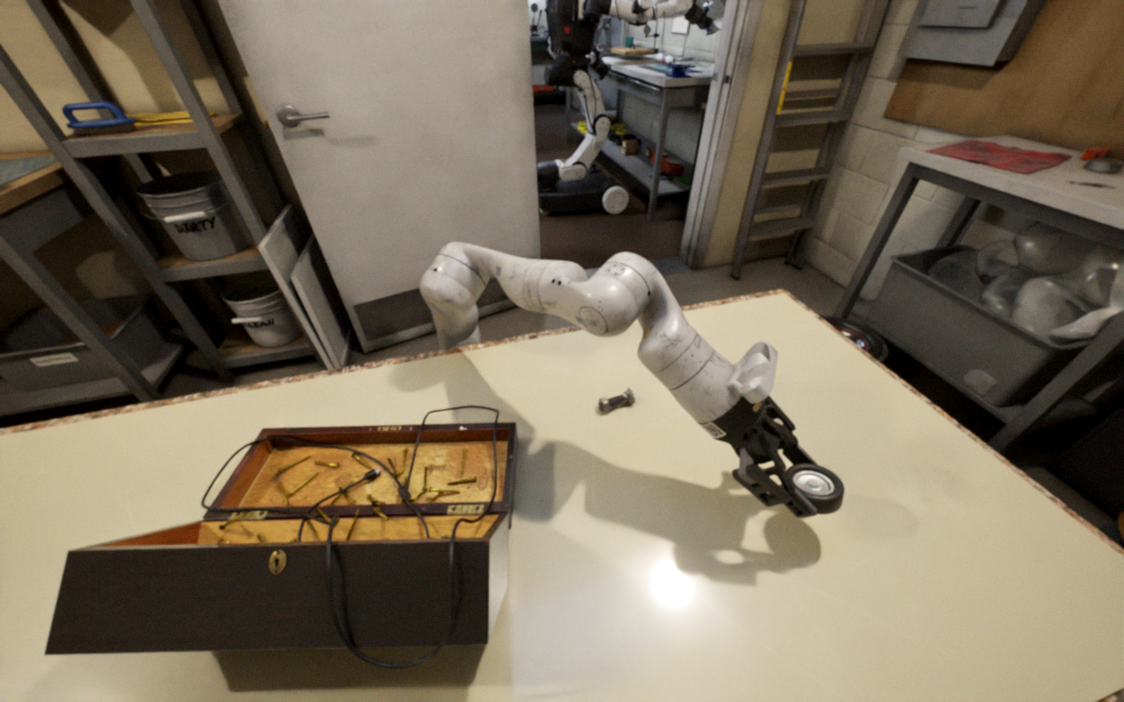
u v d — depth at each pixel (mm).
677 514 535
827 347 785
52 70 1335
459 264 635
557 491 563
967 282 1674
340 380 738
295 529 475
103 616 346
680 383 450
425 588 350
